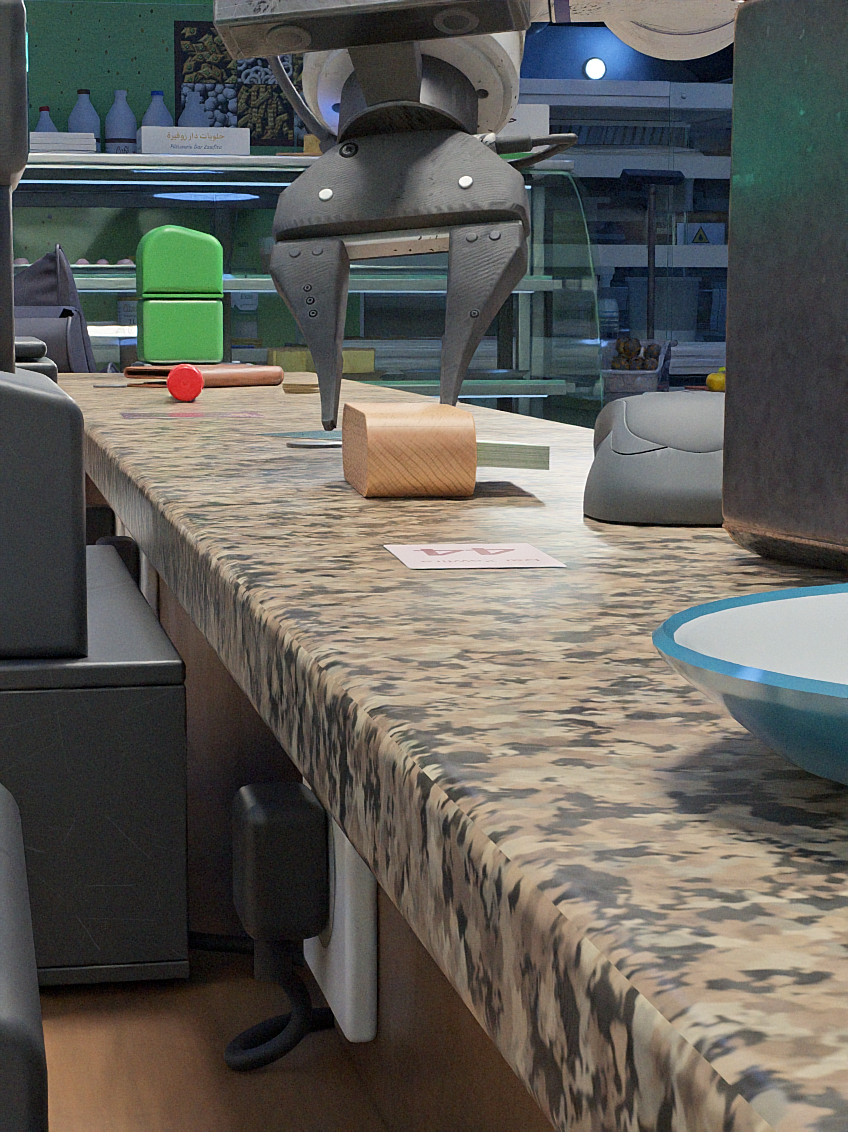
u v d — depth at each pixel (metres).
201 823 0.989
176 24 7.627
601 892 0.277
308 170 0.976
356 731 0.408
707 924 0.262
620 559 0.637
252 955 0.789
